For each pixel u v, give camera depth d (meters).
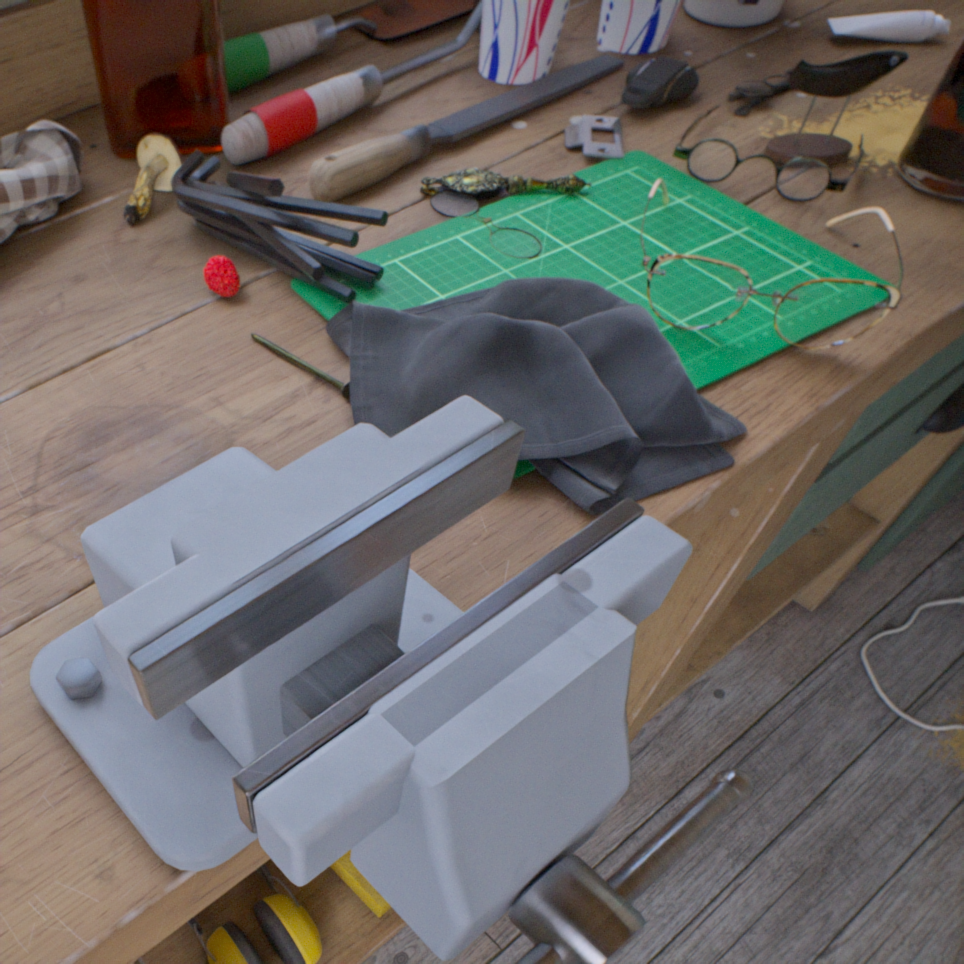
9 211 0.516
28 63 0.602
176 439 0.434
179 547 0.223
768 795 1.264
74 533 0.400
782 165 0.560
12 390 0.461
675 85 0.600
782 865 1.203
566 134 0.591
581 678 0.196
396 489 0.232
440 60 0.672
